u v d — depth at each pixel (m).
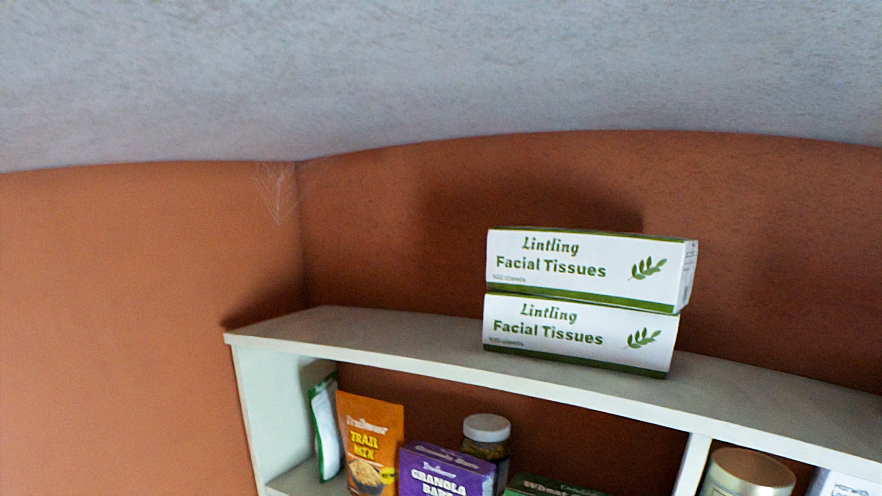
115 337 0.666
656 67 0.273
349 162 0.755
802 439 0.352
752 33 0.188
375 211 0.774
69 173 0.530
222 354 0.836
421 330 0.695
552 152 0.569
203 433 0.855
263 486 0.925
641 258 0.427
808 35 0.171
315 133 0.563
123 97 0.307
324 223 0.847
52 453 0.638
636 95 0.352
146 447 0.767
